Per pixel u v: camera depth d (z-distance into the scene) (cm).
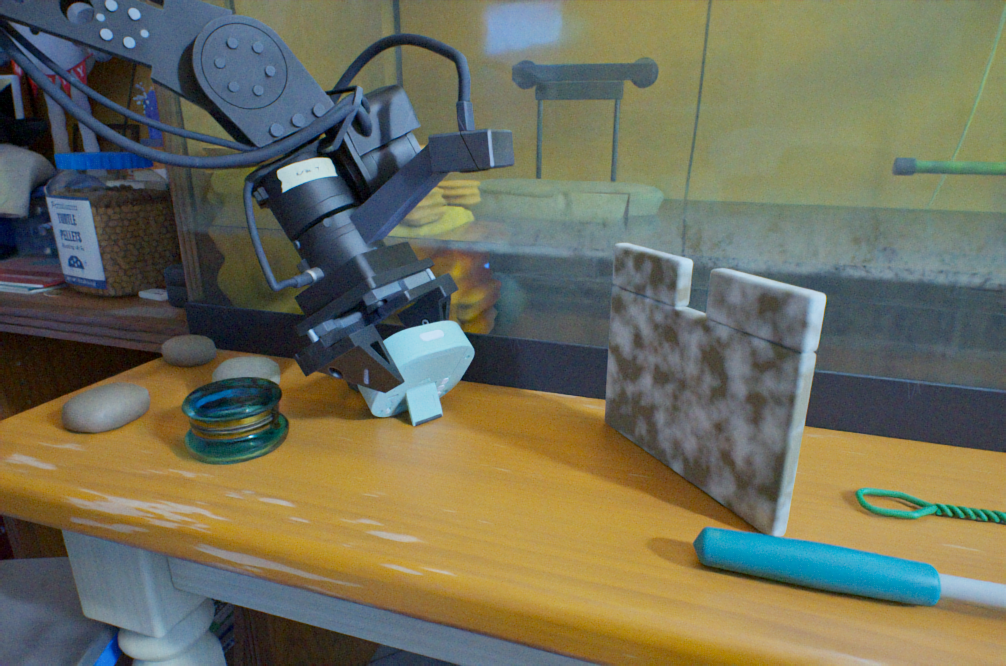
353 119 41.3
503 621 29.9
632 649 28.1
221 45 36.3
